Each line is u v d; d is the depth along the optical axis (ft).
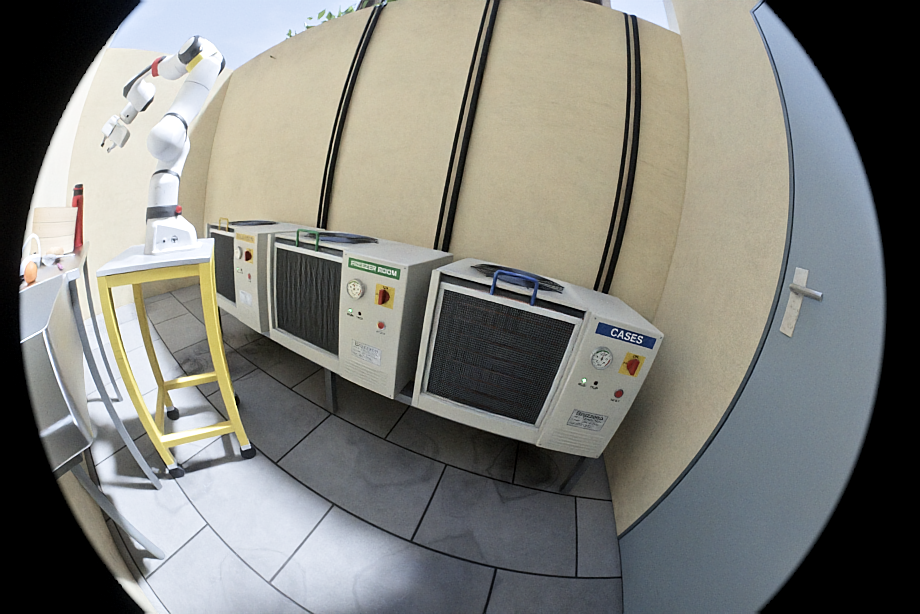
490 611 1.338
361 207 4.470
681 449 1.884
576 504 2.727
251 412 3.117
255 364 4.196
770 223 1.118
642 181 3.058
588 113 3.016
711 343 1.960
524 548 2.108
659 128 2.692
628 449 2.997
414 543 2.064
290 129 4.497
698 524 1.064
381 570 1.665
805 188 0.559
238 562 1.101
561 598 1.416
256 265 3.232
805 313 0.685
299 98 4.239
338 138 4.113
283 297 3.401
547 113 3.209
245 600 0.747
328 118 4.190
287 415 3.359
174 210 1.468
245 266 3.332
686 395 2.168
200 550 0.939
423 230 4.257
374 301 2.734
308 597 1.116
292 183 4.803
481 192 3.842
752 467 0.827
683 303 2.711
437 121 3.705
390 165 4.120
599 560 1.823
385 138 4.012
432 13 3.026
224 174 5.528
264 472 2.307
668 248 3.175
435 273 2.504
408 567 1.765
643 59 2.329
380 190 4.287
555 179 3.475
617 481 2.870
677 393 2.360
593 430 2.391
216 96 4.607
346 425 3.569
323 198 4.658
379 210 4.387
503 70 3.159
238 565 1.069
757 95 0.771
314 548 1.673
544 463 3.495
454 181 3.795
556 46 2.756
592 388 2.293
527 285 2.604
